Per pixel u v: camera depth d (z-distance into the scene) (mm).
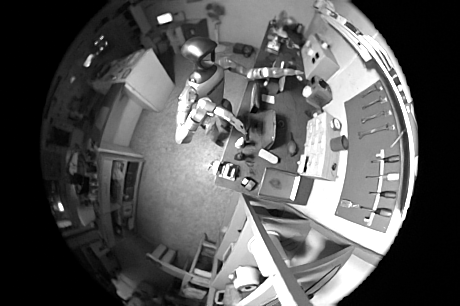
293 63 769
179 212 1383
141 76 899
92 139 627
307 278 86
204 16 1118
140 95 1063
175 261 1196
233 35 1580
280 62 572
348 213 240
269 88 668
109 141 1008
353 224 181
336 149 399
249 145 645
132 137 1549
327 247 242
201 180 1463
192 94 438
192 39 249
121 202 961
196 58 291
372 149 199
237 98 1645
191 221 1365
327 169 426
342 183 368
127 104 1175
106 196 673
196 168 1486
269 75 447
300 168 590
